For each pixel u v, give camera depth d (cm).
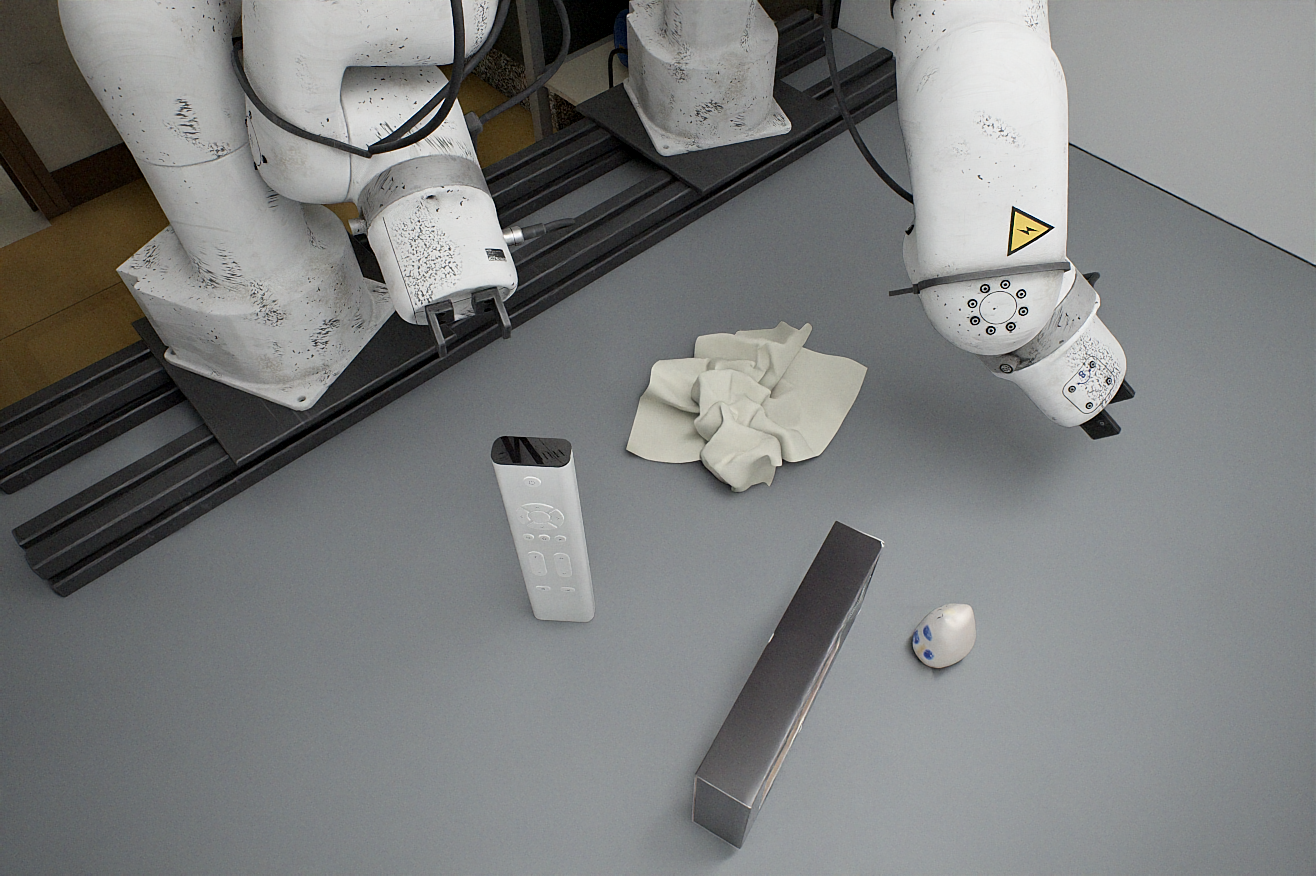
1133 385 70.2
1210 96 77.4
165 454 61.6
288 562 60.9
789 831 50.2
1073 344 53.9
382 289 69.9
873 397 69.6
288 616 58.5
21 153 183.0
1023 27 45.0
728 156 81.0
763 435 62.1
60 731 53.9
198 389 64.4
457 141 52.6
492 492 64.4
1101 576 59.9
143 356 67.6
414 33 45.5
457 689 55.4
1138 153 84.9
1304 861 49.1
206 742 53.5
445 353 52.2
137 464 61.1
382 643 57.3
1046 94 43.6
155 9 45.8
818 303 76.0
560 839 50.0
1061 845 49.7
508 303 71.7
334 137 48.8
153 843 50.0
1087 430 58.1
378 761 52.7
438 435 67.5
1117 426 56.8
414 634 57.6
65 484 65.0
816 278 77.9
